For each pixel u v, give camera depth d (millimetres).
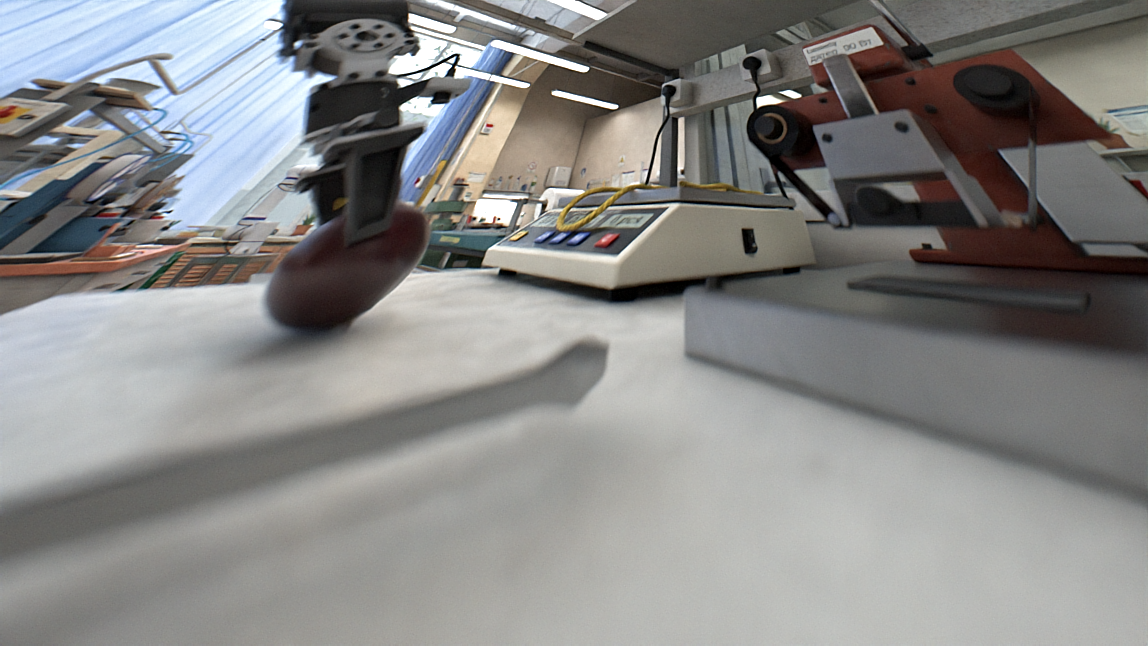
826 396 113
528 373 94
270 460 63
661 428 97
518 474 79
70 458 83
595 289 308
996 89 191
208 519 66
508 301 257
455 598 53
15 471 79
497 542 62
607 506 70
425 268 669
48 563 58
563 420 101
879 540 63
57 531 50
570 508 69
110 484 54
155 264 1835
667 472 80
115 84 1442
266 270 2776
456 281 346
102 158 1835
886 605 52
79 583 54
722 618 50
